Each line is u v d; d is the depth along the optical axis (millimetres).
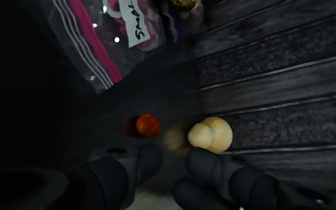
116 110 160
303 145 341
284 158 352
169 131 247
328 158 319
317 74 356
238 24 463
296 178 336
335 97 333
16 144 88
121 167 52
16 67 96
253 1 456
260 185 53
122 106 169
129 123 172
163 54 293
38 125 99
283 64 391
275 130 370
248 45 439
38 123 100
